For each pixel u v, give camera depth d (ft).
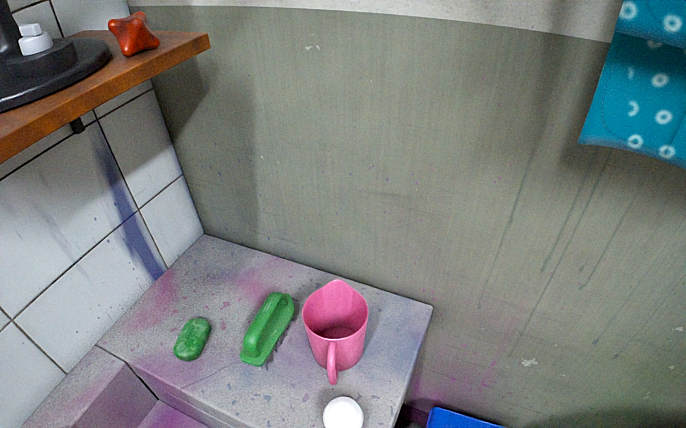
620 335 2.085
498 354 2.650
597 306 2.027
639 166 1.479
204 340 2.353
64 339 2.179
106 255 2.338
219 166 2.568
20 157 1.700
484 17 1.383
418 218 2.155
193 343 2.302
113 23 1.294
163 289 2.749
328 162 2.159
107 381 2.225
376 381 2.200
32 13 1.538
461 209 1.997
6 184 1.669
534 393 2.778
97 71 1.265
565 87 1.420
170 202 2.738
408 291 2.606
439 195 1.997
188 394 2.174
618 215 1.653
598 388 2.452
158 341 2.429
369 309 2.569
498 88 1.534
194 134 2.463
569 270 1.958
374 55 1.658
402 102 1.749
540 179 1.710
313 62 1.798
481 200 1.912
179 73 2.175
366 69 1.715
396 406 2.090
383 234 2.350
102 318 2.421
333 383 2.022
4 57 1.136
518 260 2.057
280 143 2.213
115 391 2.294
